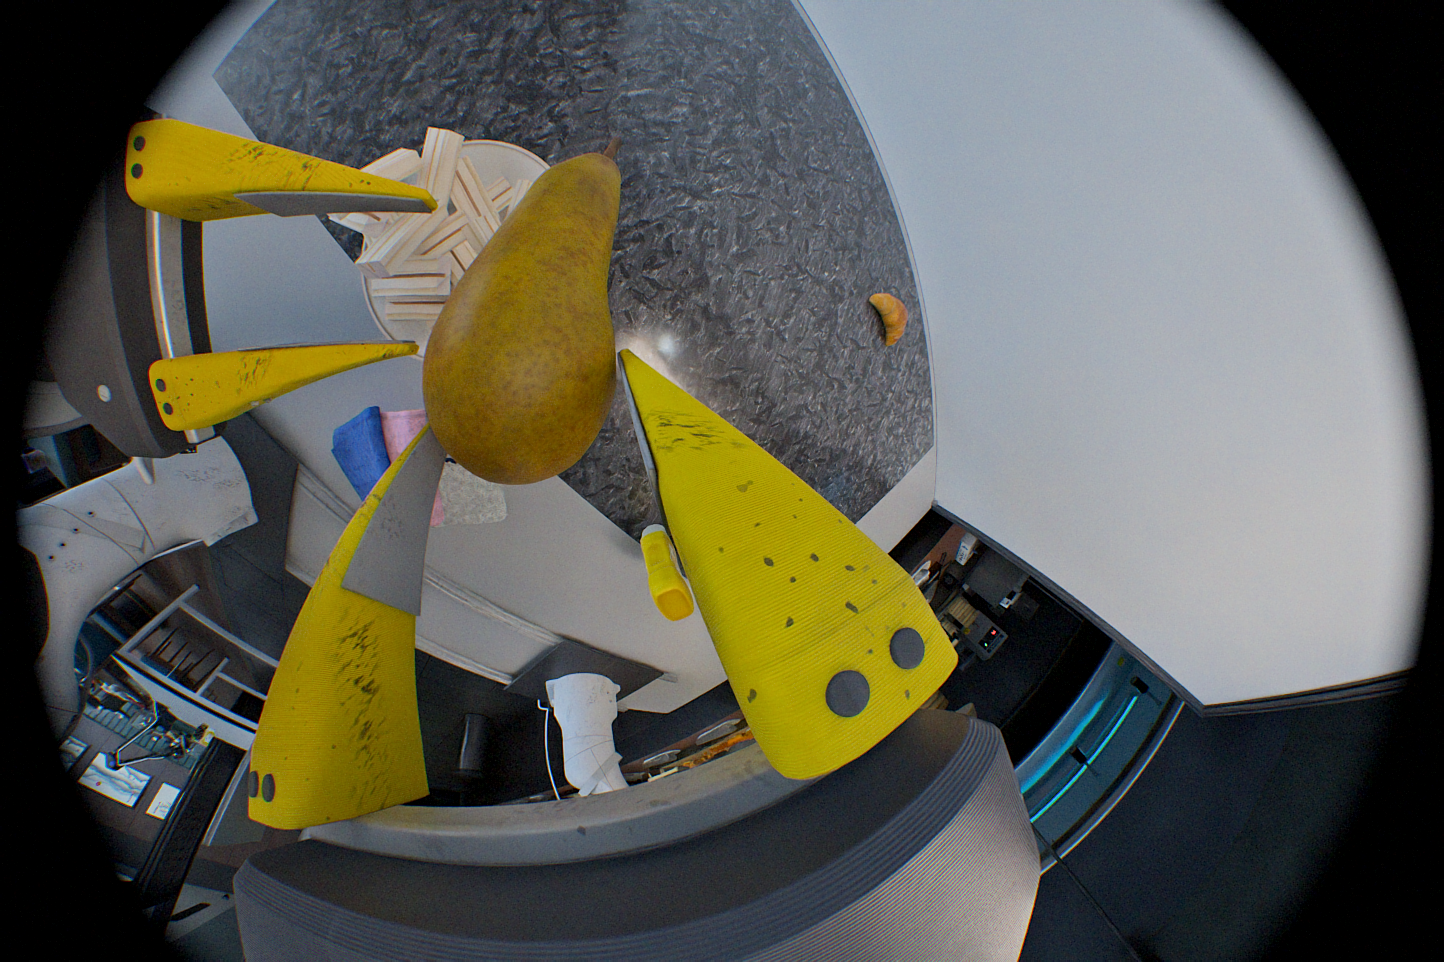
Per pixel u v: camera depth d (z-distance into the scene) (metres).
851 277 0.293
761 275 0.260
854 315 0.330
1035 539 0.416
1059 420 0.248
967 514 0.635
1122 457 0.159
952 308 0.315
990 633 2.065
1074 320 0.143
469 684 1.350
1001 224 0.143
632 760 0.979
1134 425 0.124
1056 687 1.334
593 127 0.100
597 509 0.342
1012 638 2.020
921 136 0.116
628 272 0.212
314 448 0.112
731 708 0.951
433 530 0.247
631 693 0.590
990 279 0.218
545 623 0.403
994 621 2.287
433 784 2.285
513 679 0.432
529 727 1.555
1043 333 0.198
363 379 0.127
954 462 0.577
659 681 0.651
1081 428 0.214
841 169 0.189
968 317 0.300
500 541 0.302
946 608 1.404
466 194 0.077
